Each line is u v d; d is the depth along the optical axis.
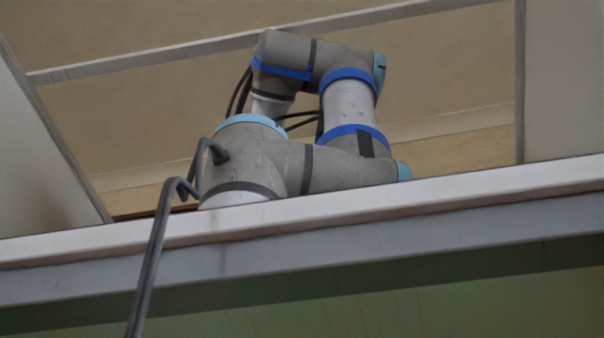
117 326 0.559
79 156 3.052
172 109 2.855
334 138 0.723
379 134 0.735
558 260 0.433
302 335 0.563
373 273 0.446
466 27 2.555
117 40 2.625
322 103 0.852
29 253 0.503
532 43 1.418
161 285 0.462
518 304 0.527
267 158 0.656
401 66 2.683
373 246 0.446
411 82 2.735
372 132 0.729
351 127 0.728
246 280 0.454
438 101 2.798
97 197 1.877
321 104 0.858
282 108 0.881
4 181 1.484
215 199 0.605
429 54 2.641
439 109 2.827
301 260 0.450
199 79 2.745
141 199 3.018
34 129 1.638
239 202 0.590
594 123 1.057
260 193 0.617
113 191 3.109
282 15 2.535
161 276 0.468
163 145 2.996
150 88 2.781
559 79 1.236
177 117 2.885
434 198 0.452
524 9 1.436
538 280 0.506
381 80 0.865
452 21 2.539
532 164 0.456
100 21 2.568
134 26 2.581
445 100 2.794
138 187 3.088
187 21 2.561
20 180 1.546
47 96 2.821
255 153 0.654
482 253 0.430
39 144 1.651
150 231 0.491
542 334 0.555
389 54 2.645
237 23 2.563
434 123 2.861
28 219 1.555
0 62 1.538
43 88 2.792
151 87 2.778
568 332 0.552
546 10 1.255
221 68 2.706
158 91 2.791
